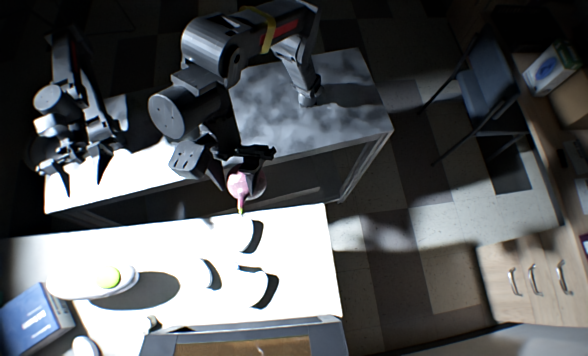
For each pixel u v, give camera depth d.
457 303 1.630
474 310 1.619
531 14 1.417
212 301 0.755
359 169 1.241
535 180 1.920
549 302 1.178
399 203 1.815
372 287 1.641
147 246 0.793
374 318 1.586
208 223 0.823
